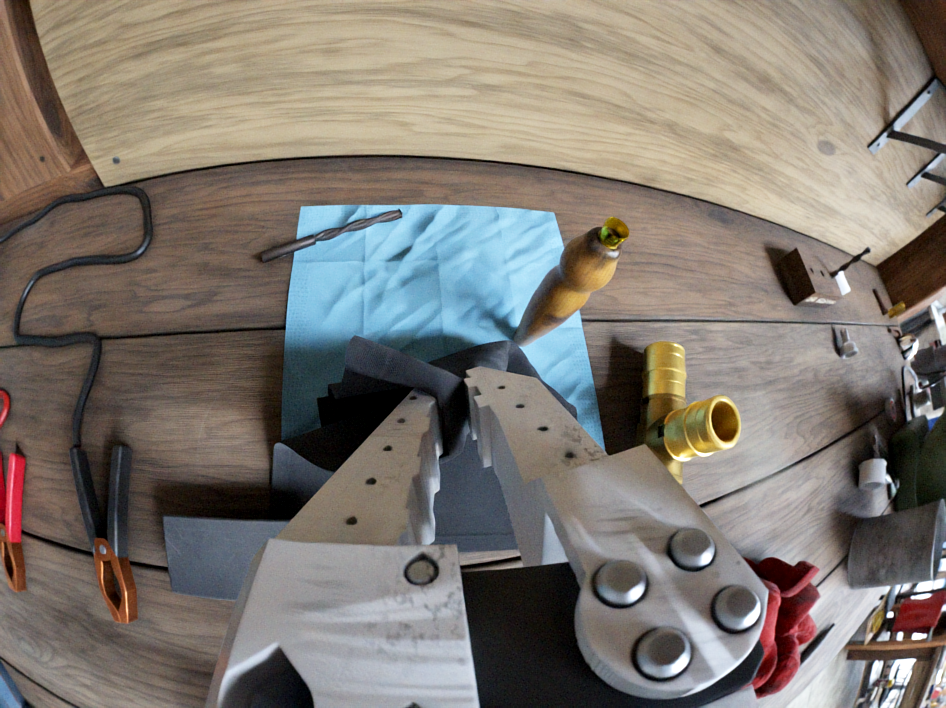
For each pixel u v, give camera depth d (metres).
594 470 0.052
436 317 0.255
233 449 0.200
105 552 0.137
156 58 0.146
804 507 0.274
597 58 0.216
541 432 0.077
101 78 0.134
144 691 0.117
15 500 0.123
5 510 0.118
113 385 0.189
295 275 0.244
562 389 0.258
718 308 0.324
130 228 0.227
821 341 0.364
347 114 0.245
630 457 0.053
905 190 0.292
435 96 0.243
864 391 0.368
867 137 0.230
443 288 0.262
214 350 0.216
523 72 0.229
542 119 0.272
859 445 0.329
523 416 0.083
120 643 0.127
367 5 0.165
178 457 0.189
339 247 0.259
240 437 0.204
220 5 0.133
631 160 0.319
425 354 0.246
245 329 0.230
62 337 0.179
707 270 0.338
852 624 0.236
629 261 0.314
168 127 0.203
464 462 0.225
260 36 0.166
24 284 0.182
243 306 0.230
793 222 0.410
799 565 0.213
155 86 0.166
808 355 0.345
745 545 0.247
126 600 0.131
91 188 0.232
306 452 0.162
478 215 0.293
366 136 0.269
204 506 0.184
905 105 0.158
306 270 0.247
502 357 0.191
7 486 0.119
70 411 0.172
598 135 0.290
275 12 0.153
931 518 0.166
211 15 0.137
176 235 0.235
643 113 0.264
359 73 0.214
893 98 0.160
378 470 0.071
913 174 0.253
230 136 0.234
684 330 0.303
